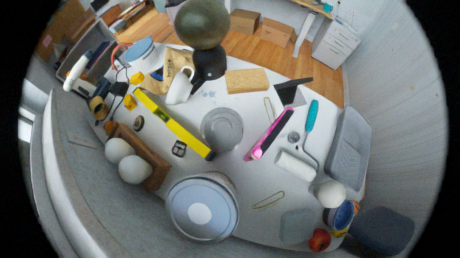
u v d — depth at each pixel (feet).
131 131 0.921
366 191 1.681
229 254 0.572
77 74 0.564
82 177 0.382
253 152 0.431
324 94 3.939
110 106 1.033
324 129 0.967
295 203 0.807
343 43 2.886
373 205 1.277
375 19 1.393
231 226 0.438
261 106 1.016
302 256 0.659
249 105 1.018
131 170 0.545
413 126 0.715
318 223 0.743
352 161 0.791
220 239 0.419
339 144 0.765
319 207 0.785
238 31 4.773
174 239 0.516
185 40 0.612
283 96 1.038
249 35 4.746
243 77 0.983
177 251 0.429
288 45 4.627
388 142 1.467
